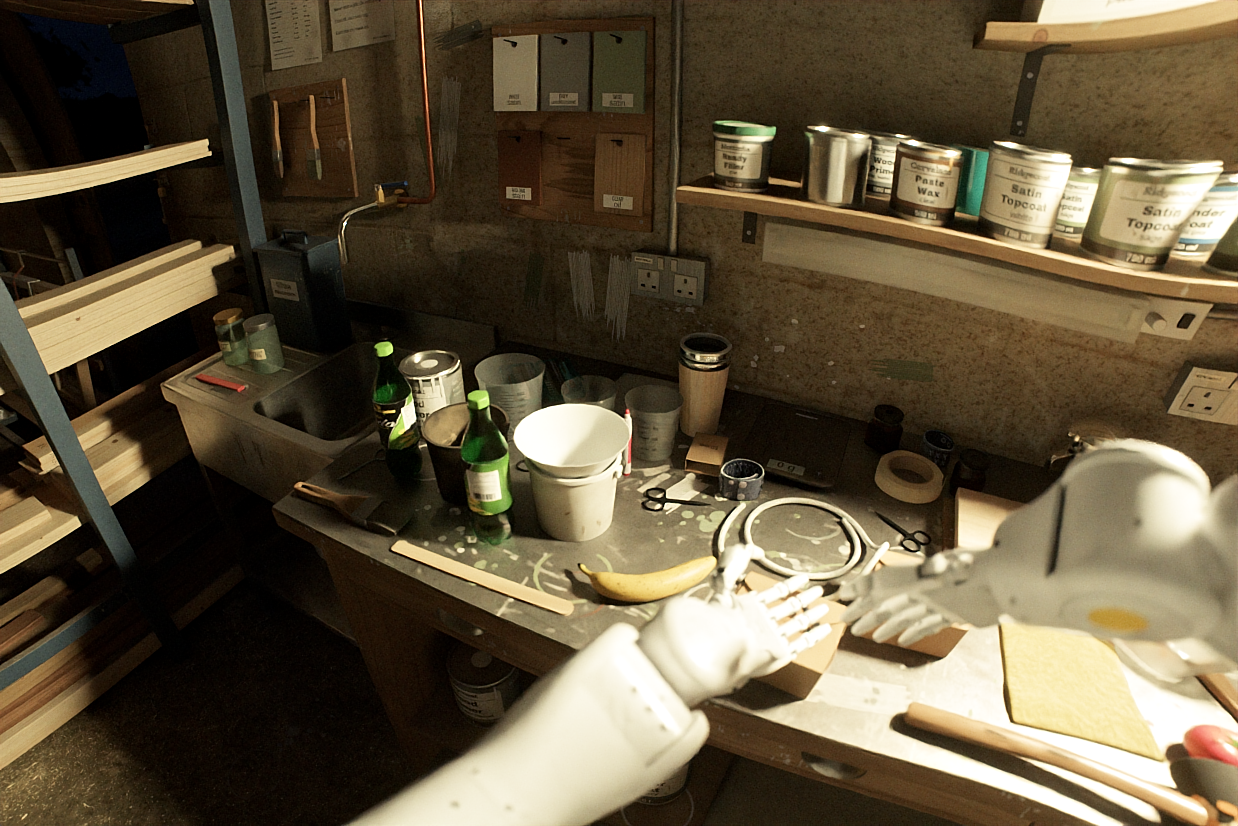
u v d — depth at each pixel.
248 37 1.403
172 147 1.391
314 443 1.166
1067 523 0.302
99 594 1.639
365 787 1.380
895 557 0.746
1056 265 0.635
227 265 1.667
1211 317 0.754
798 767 0.739
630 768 0.341
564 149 1.167
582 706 0.354
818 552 0.858
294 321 1.519
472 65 1.174
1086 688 0.606
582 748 0.341
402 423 0.956
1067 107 0.741
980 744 0.554
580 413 0.925
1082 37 0.579
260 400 1.324
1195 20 0.543
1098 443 0.799
